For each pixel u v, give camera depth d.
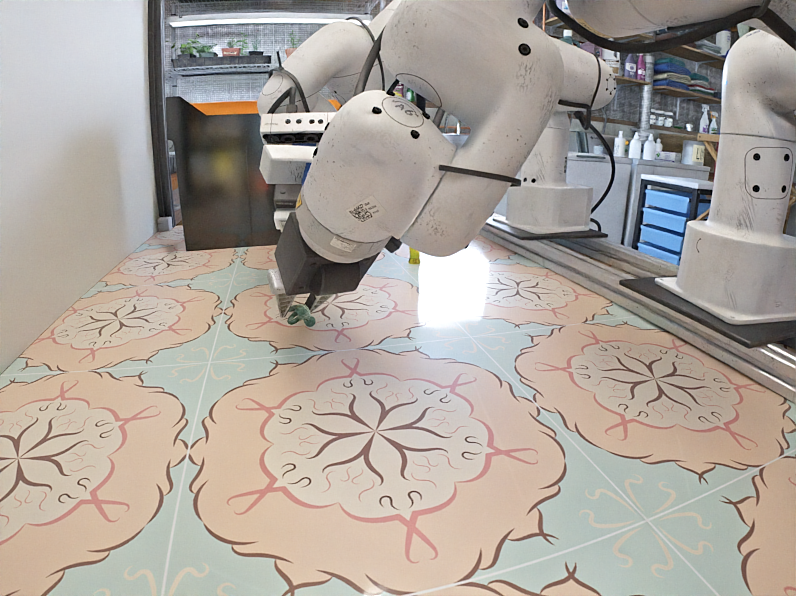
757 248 0.341
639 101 3.169
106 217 0.604
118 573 0.164
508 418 0.293
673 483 0.223
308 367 0.359
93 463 0.232
